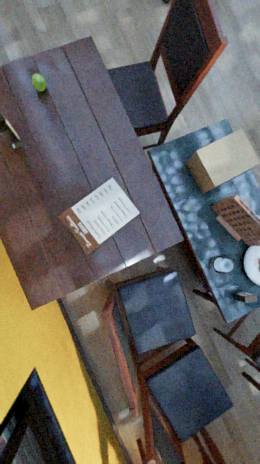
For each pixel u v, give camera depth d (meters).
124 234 0.787
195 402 1.143
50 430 0.779
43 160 0.780
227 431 1.523
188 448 1.492
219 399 1.155
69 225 0.764
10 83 0.788
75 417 0.940
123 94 1.139
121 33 1.657
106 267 0.773
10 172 0.769
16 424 0.674
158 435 0.901
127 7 1.675
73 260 0.765
